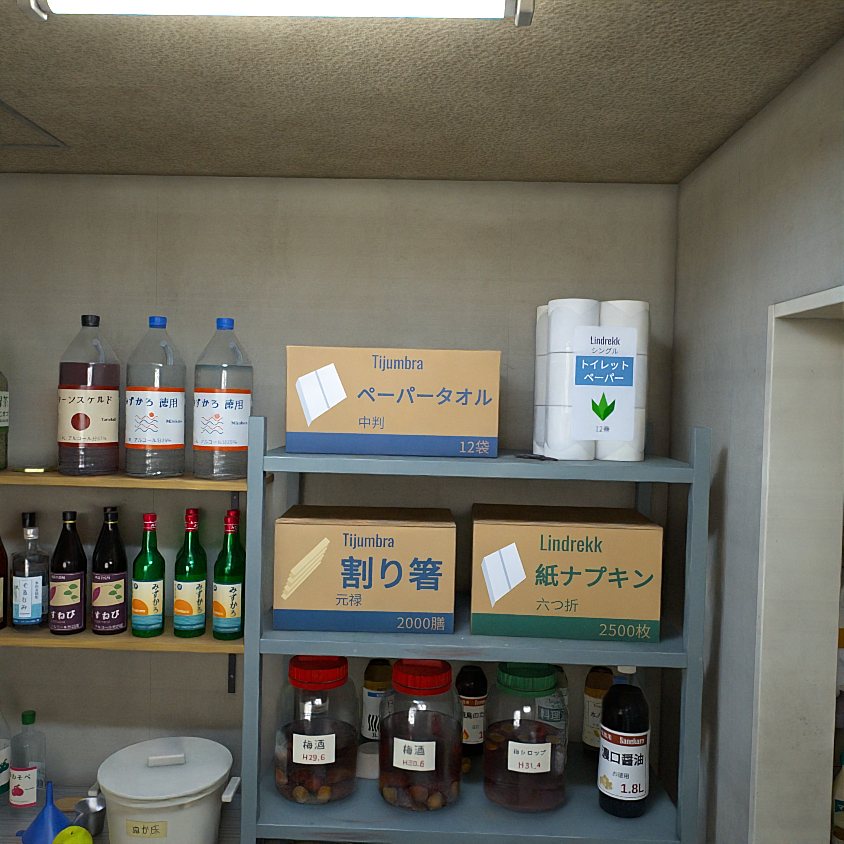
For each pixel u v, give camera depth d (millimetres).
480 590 1645
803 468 1381
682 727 1581
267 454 1632
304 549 1643
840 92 1177
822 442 1378
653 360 1996
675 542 1926
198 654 2053
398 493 2025
